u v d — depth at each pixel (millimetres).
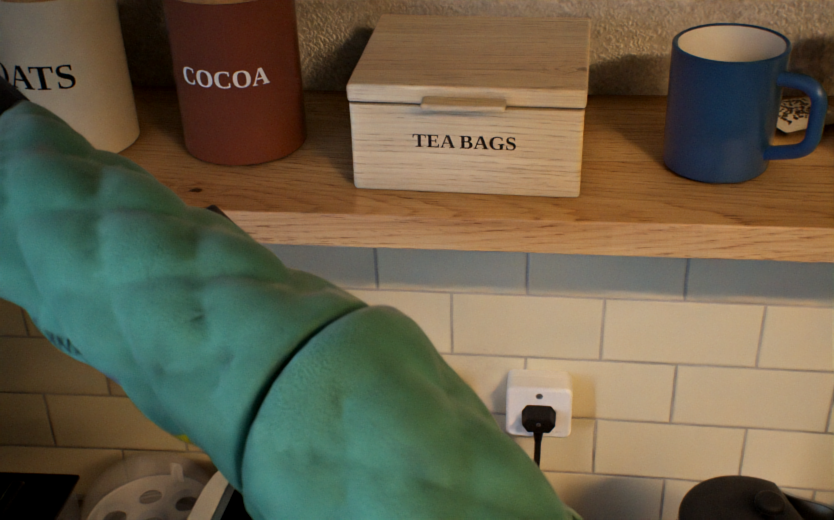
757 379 1111
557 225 791
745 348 1093
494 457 335
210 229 398
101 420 1237
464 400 359
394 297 1108
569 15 948
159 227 392
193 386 361
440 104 776
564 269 1069
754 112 794
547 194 818
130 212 401
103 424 1239
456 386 361
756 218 784
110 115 882
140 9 988
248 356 350
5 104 479
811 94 778
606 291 1077
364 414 332
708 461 1172
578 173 806
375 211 808
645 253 795
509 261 1071
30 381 1217
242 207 819
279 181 853
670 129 832
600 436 1171
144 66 1017
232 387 349
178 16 824
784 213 788
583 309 1091
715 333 1088
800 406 1122
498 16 955
